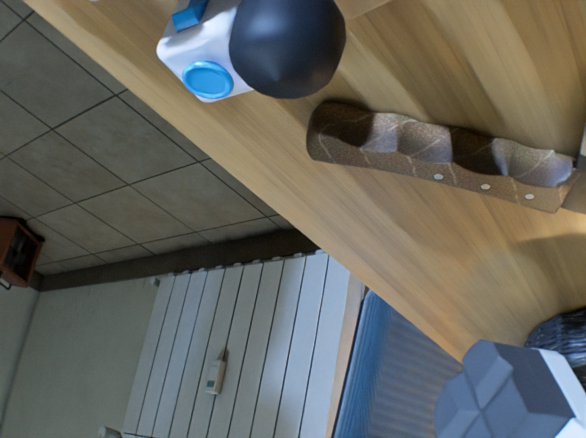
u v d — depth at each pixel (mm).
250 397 1566
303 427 1418
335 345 1491
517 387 69
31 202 2152
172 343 1865
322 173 306
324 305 1578
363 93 247
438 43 213
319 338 1532
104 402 2119
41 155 1821
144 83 264
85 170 1859
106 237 2308
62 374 2383
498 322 446
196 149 1649
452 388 83
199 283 1932
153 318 1987
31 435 2314
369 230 350
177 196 1907
